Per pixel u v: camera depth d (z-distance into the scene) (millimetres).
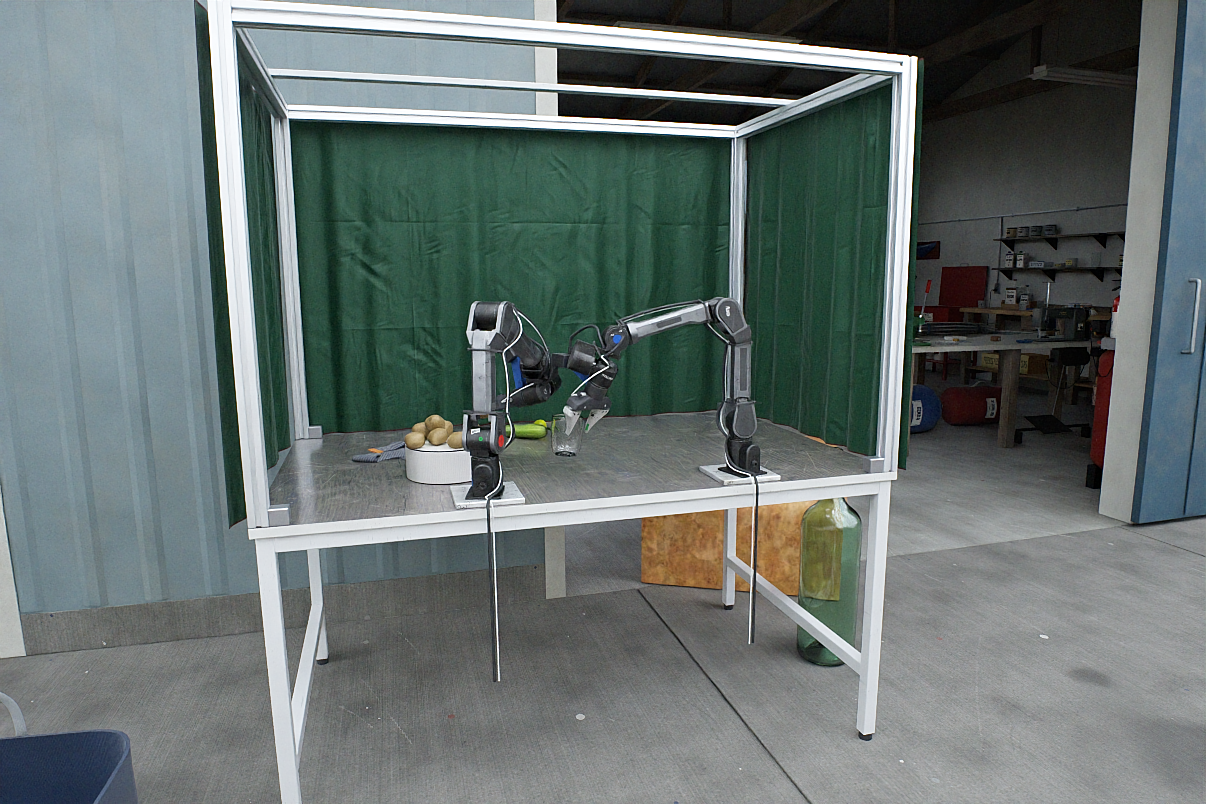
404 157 2424
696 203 2712
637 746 2078
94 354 2489
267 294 2160
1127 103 7302
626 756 2034
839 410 2246
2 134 2321
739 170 2688
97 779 1721
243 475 1519
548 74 2738
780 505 3020
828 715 2215
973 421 6406
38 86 2322
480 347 1688
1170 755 1980
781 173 2484
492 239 2540
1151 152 3657
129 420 2543
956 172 9659
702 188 2707
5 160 2334
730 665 2514
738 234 2724
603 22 7680
